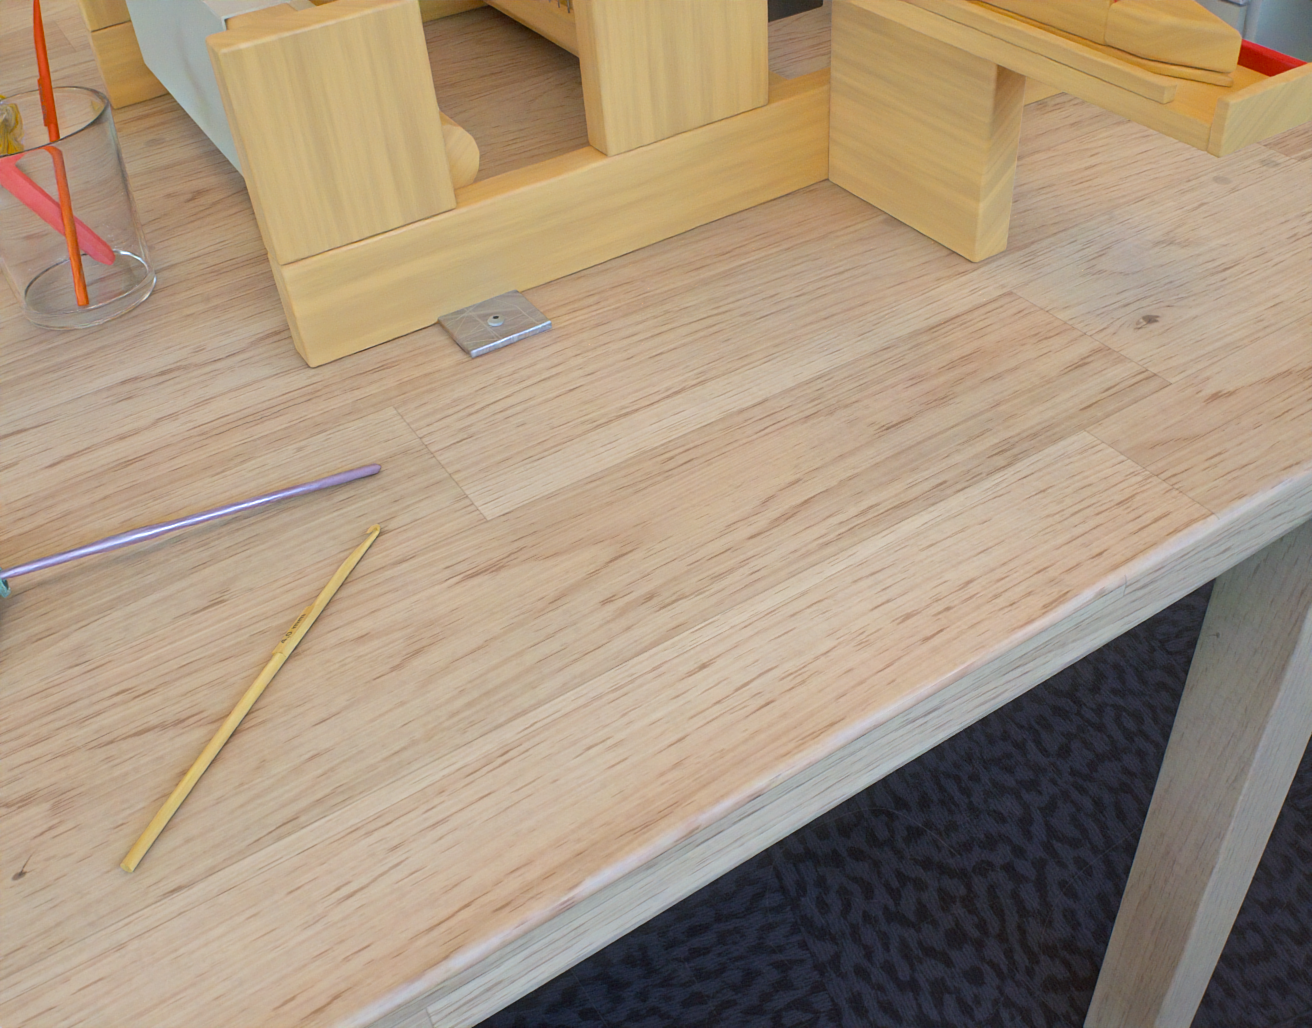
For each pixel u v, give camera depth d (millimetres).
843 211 628
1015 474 466
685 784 369
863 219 620
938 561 434
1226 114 413
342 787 376
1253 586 710
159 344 572
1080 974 1109
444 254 554
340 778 379
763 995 1113
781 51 790
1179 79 449
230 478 493
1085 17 467
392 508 473
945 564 432
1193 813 832
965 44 503
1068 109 701
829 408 504
